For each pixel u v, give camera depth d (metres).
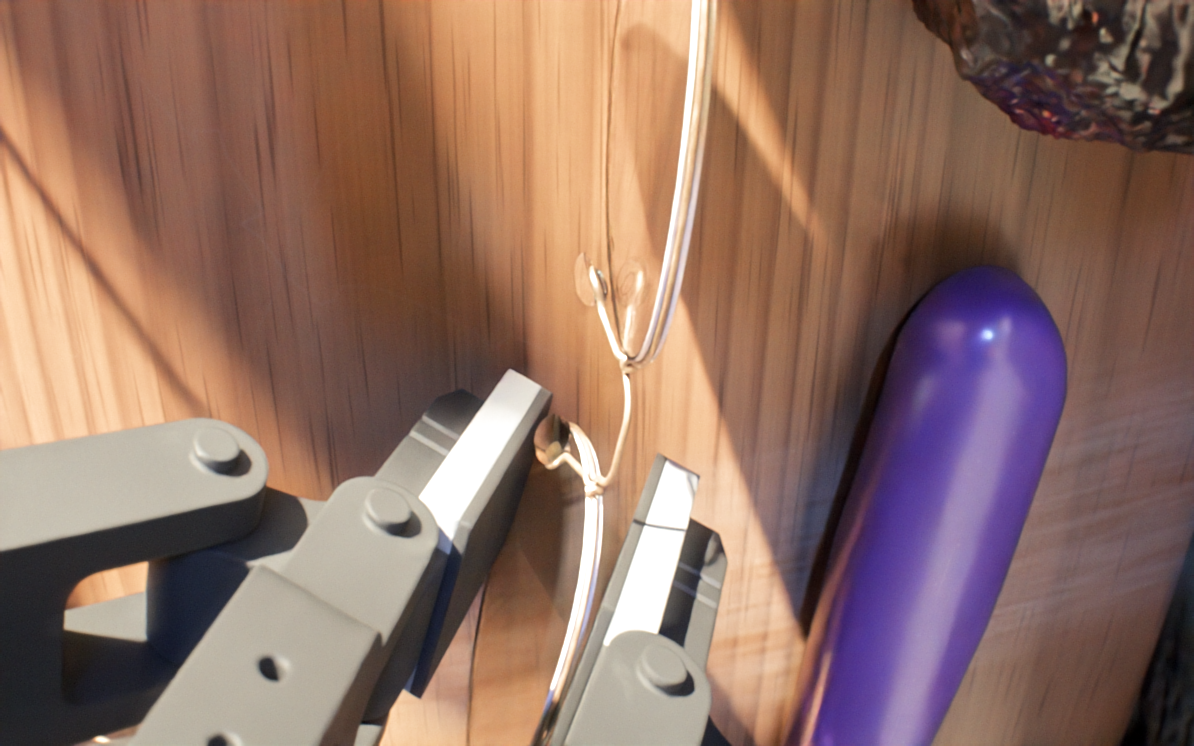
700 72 0.097
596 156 0.144
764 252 0.151
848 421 0.164
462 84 0.139
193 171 0.143
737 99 0.141
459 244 0.149
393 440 0.163
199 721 0.076
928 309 0.146
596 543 0.130
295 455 0.164
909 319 0.150
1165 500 0.174
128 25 0.133
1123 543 0.177
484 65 0.138
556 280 0.152
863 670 0.163
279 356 0.156
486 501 0.124
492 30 0.136
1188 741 0.198
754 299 0.154
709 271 0.152
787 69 0.139
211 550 0.105
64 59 0.134
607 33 0.137
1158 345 0.160
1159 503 0.174
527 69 0.139
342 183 0.145
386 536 0.110
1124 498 0.173
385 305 0.153
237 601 0.087
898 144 0.144
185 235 0.147
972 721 0.195
